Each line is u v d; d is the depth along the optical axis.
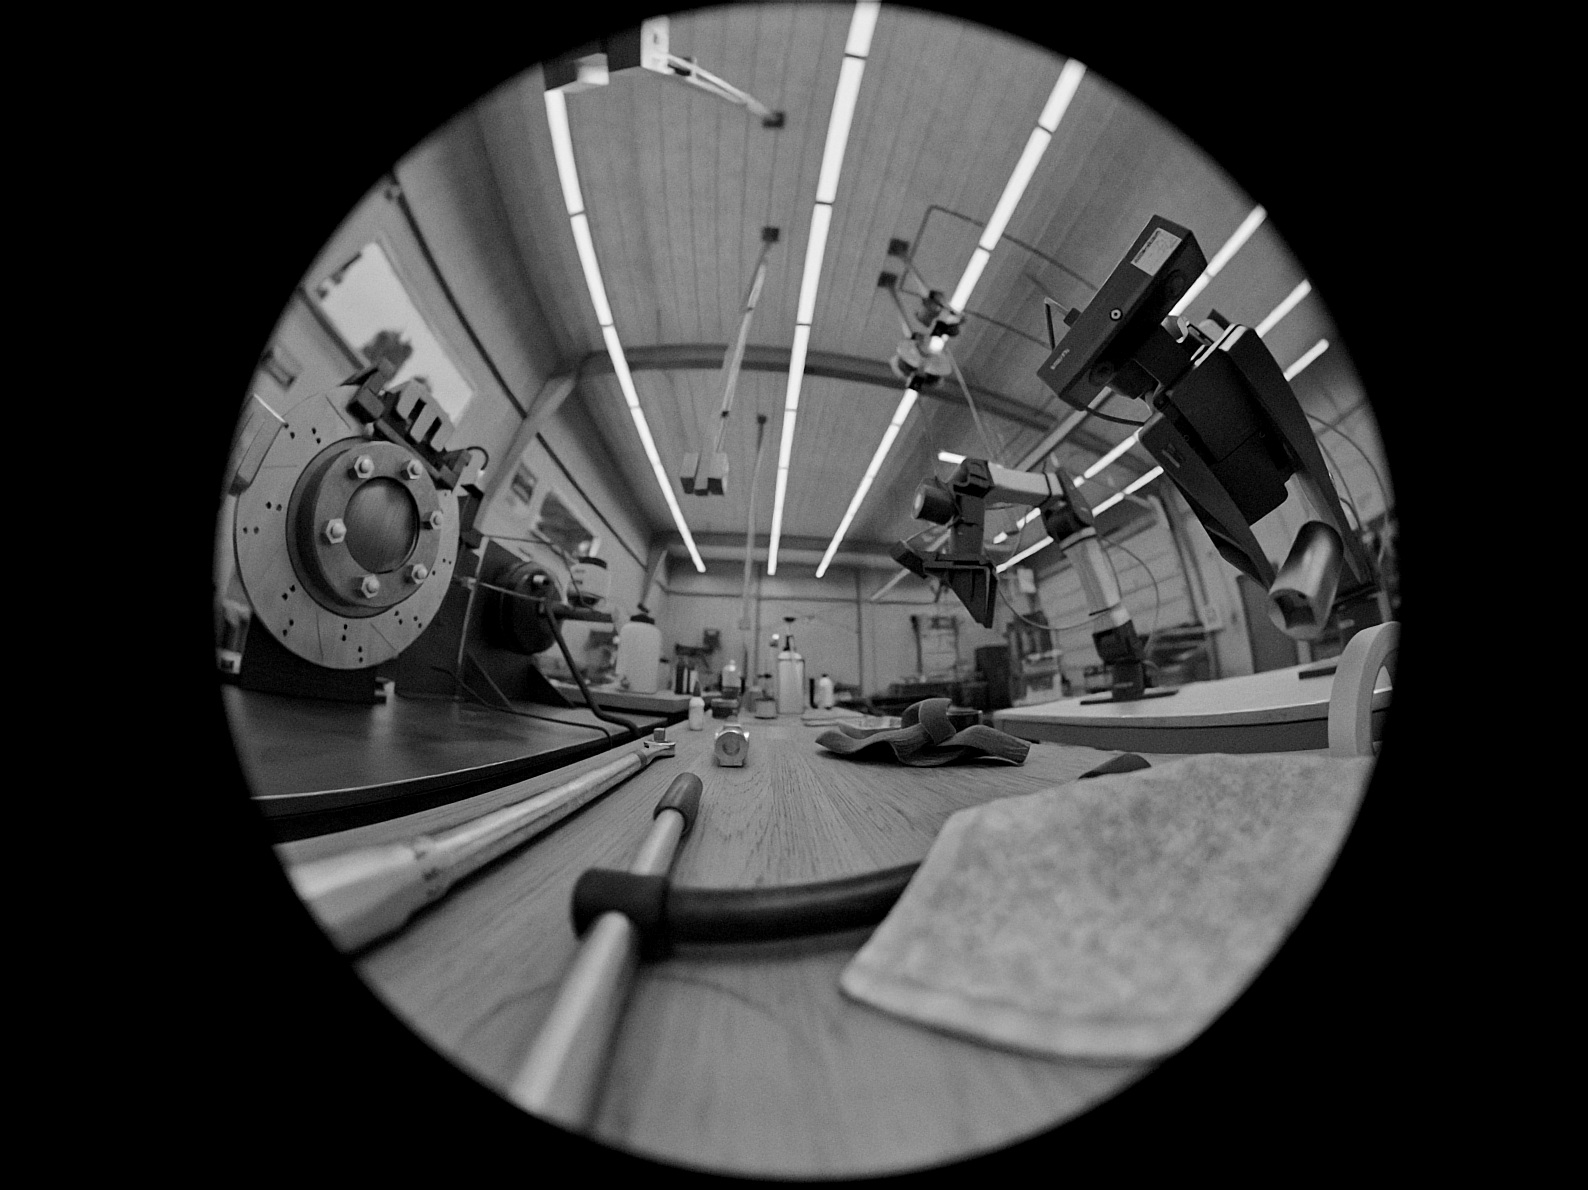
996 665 8.472
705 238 1.896
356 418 0.120
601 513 4.729
